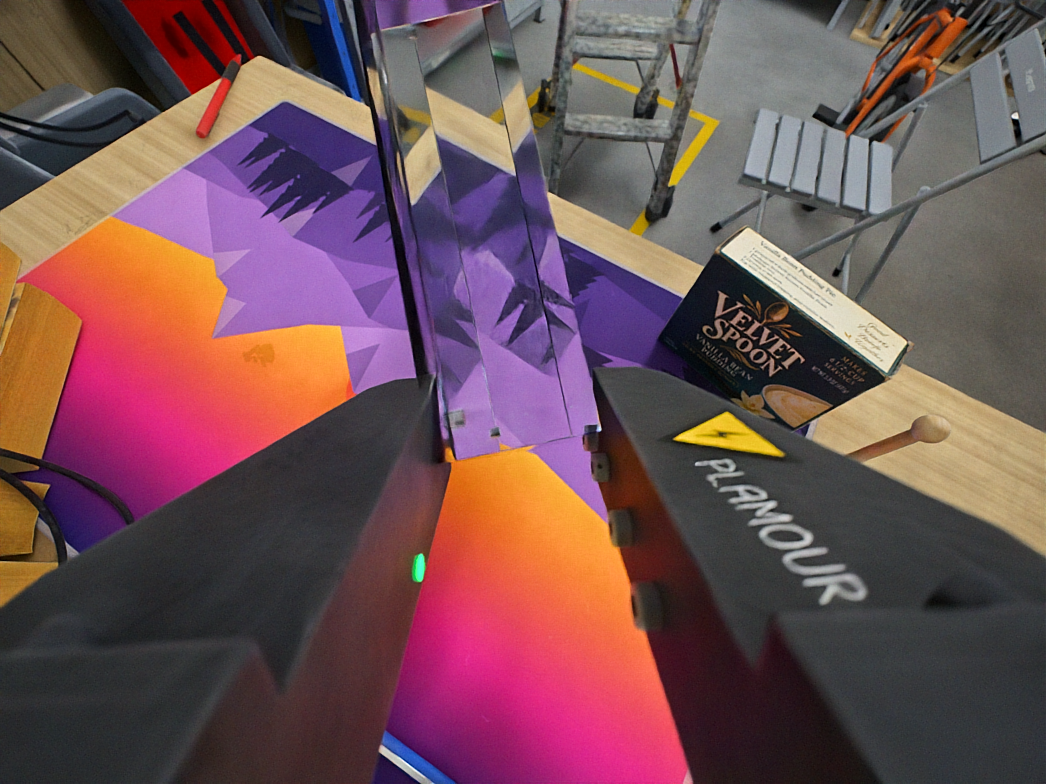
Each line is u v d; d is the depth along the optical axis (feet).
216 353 0.958
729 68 6.871
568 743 0.693
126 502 0.815
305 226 1.128
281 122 1.299
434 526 0.275
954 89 6.971
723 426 0.218
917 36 5.083
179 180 1.177
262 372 0.944
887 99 4.528
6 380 0.787
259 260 1.074
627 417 0.235
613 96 6.388
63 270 1.033
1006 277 5.238
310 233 1.119
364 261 1.088
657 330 1.043
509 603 0.775
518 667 0.734
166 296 1.015
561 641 0.754
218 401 0.910
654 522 0.177
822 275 5.093
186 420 0.889
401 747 0.661
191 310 1.002
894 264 5.230
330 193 1.183
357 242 1.114
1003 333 4.864
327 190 1.187
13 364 0.802
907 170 6.013
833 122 5.499
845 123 6.200
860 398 1.003
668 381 0.283
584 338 1.023
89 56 3.887
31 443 0.820
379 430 0.237
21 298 0.830
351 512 0.169
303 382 0.939
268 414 0.904
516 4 6.623
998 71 3.017
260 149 1.244
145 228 1.100
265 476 0.199
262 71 1.419
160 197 1.147
